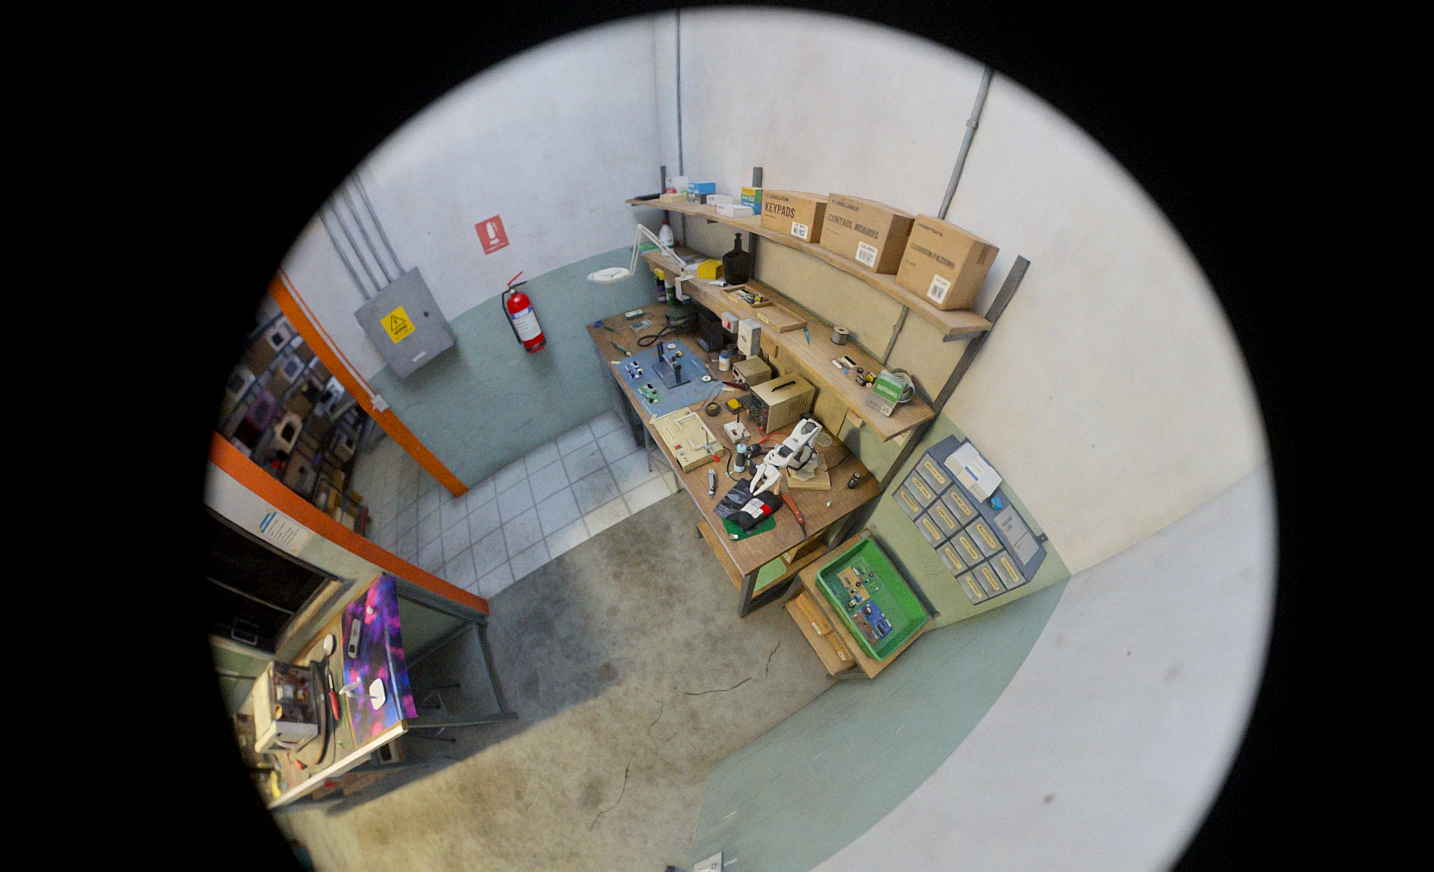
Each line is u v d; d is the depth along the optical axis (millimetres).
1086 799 145
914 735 591
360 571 796
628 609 1807
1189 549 202
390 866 734
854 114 315
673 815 1341
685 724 1562
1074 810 147
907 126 270
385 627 801
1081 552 538
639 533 2007
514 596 1788
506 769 1337
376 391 1016
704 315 1380
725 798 888
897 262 492
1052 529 605
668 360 1354
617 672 1655
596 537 1984
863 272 503
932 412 773
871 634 1212
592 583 1858
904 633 1164
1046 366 439
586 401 2242
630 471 2203
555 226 1035
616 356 1489
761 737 1488
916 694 796
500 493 2103
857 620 1235
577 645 1699
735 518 1054
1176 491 254
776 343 878
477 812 1172
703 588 1880
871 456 1165
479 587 1792
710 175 832
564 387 2014
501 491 2111
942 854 236
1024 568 618
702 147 723
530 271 1181
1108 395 335
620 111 588
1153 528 328
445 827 1062
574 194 926
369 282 565
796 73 265
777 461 932
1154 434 268
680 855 1236
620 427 2381
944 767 409
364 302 616
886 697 946
